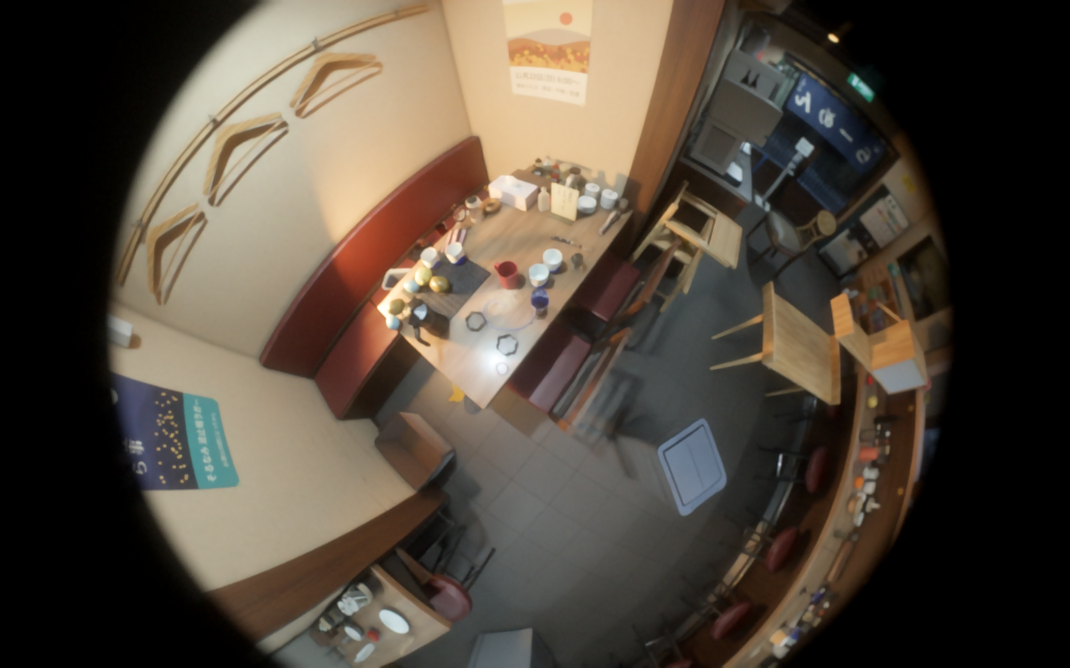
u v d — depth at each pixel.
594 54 0.490
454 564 1.056
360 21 0.263
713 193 1.123
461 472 1.313
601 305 1.187
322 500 0.538
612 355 0.757
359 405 1.230
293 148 0.484
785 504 0.819
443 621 0.374
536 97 0.798
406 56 0.552
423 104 0.834
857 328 0.391
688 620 0.653
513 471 1.308
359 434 1.139
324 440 0.837
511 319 0.886
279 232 0.642
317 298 0.956
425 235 1.428
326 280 0.960
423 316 0.706
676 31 0.264
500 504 1.230
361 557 0.438
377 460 1.066
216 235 0.358
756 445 1.186
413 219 1.260
